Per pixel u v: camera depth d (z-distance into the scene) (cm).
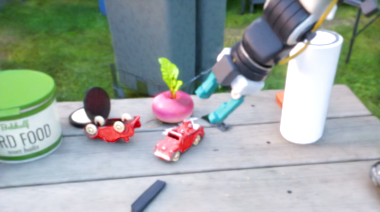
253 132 82.5
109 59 297.5
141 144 79.8
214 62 237.4
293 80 72.9
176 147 73.8
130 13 205.8
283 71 273.1
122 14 209.7
